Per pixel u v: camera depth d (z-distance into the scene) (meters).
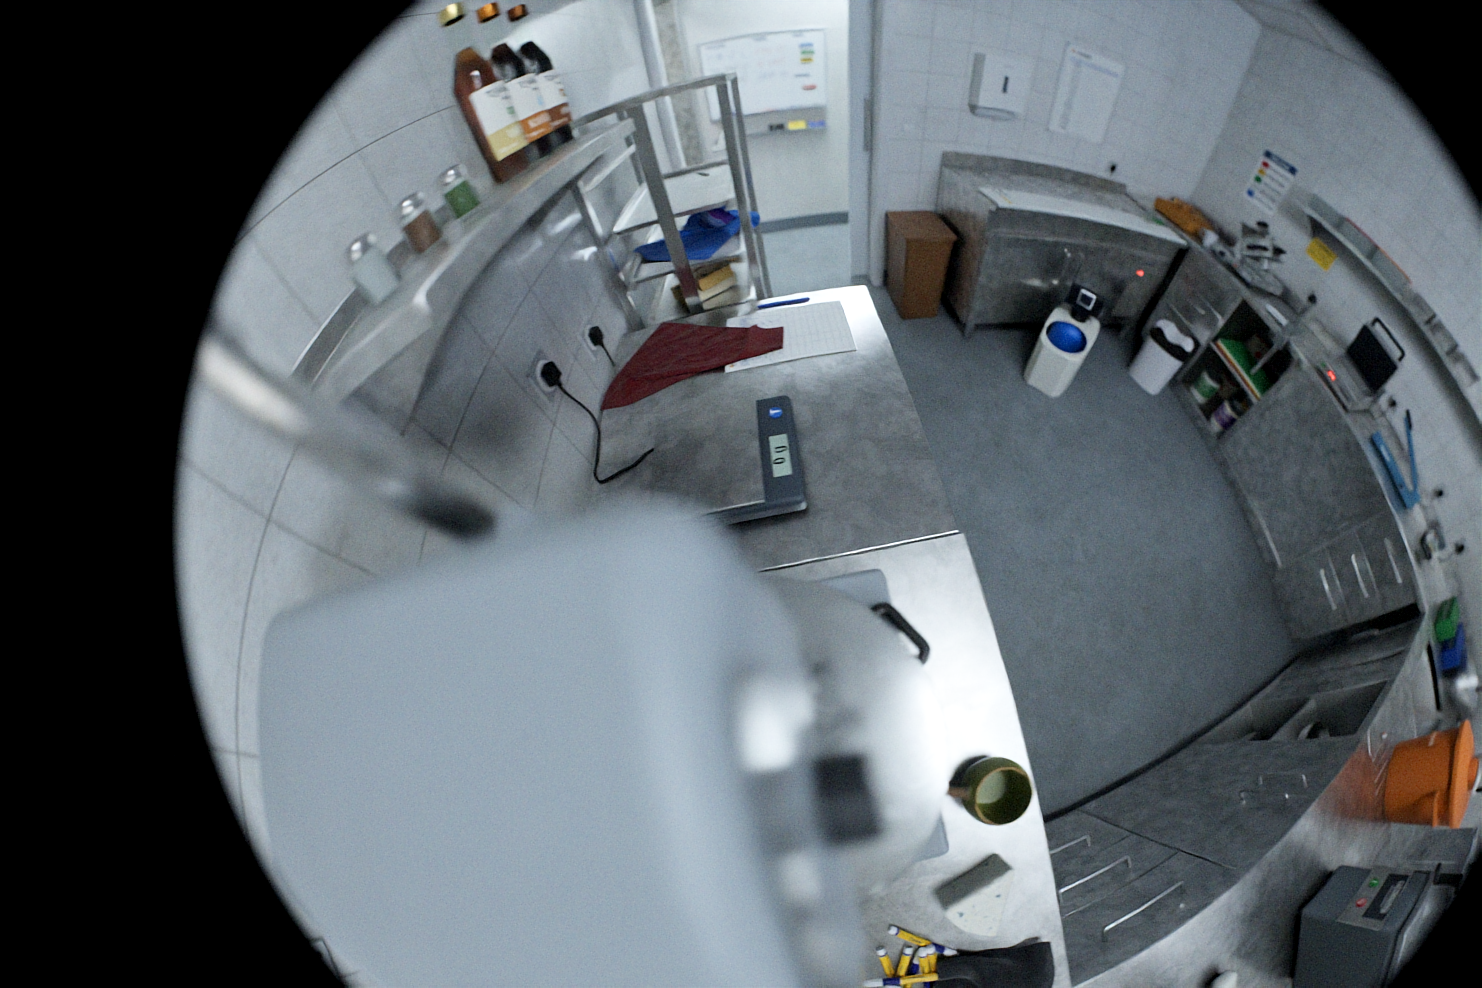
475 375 0.376
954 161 1.561
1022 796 0.424
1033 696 1.331
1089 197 1.533
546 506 0.555
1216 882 0.380
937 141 1.462
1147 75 0.903
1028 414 1.887
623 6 0.420
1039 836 0.427
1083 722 1.281
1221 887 0.347
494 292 0.392
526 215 0.214
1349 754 0.392
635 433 0.727
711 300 0.981
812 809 0.105
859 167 1.657
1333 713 0.699
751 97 1.625
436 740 0.051
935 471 0.693
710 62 1.295
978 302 1.822
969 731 0.497
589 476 0.716
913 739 0.305
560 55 0.307
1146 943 0.322
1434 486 0.611
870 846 0.264
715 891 0.051
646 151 0.494
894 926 0.373
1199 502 1.703
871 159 1.620
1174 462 1.806
